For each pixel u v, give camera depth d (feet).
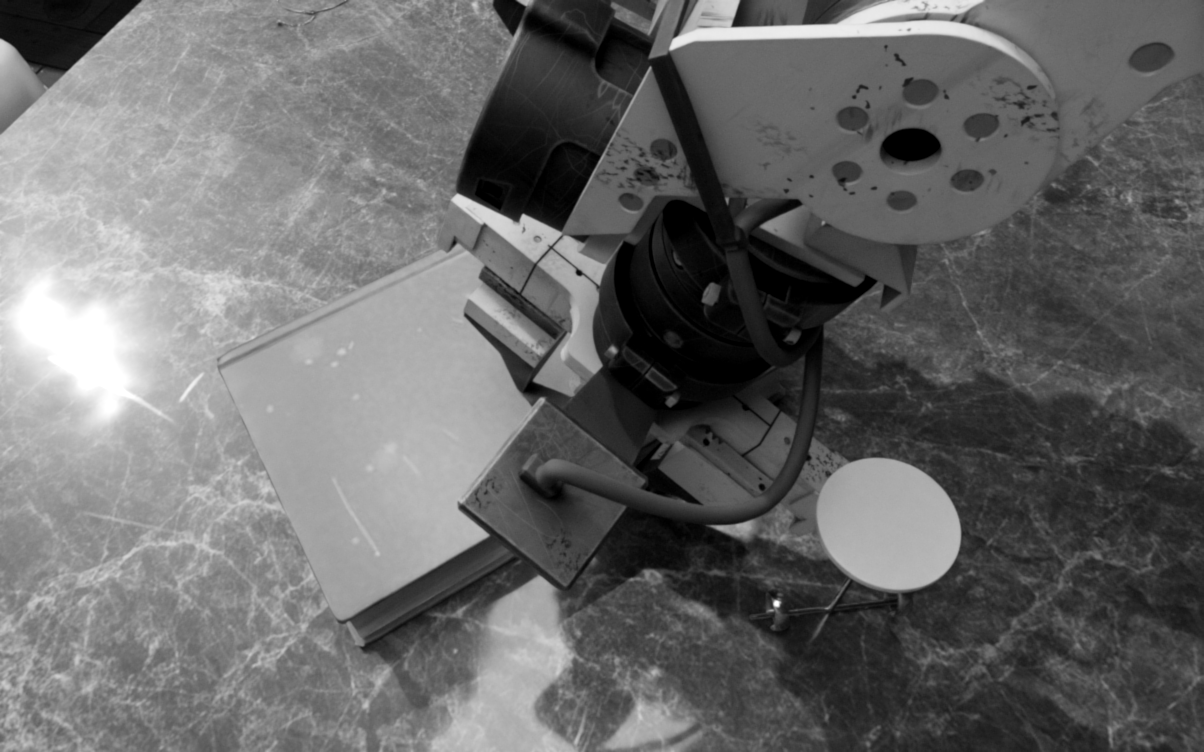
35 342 1.583
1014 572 1.270
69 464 1.437
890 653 1.213
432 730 1.180
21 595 1.312
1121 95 0.526
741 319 0.757
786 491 0.827
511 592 1.284
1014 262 1.596
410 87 1.947
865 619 1.241
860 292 0.780
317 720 1.194
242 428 1.463
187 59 2.037
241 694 1.217
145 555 1.341
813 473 1.055
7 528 1.376
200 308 1.613
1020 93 0.526
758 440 1.048
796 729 1.162
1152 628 1.217
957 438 1.398
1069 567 1.271
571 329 1.103
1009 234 1.634
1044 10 0.498
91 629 1.278
